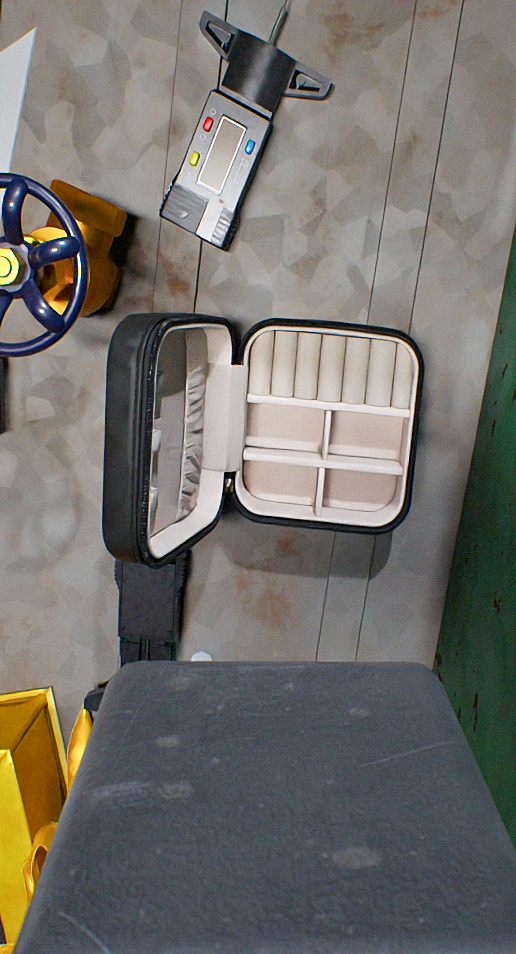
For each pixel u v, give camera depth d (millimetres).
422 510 447
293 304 429
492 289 420
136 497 322
